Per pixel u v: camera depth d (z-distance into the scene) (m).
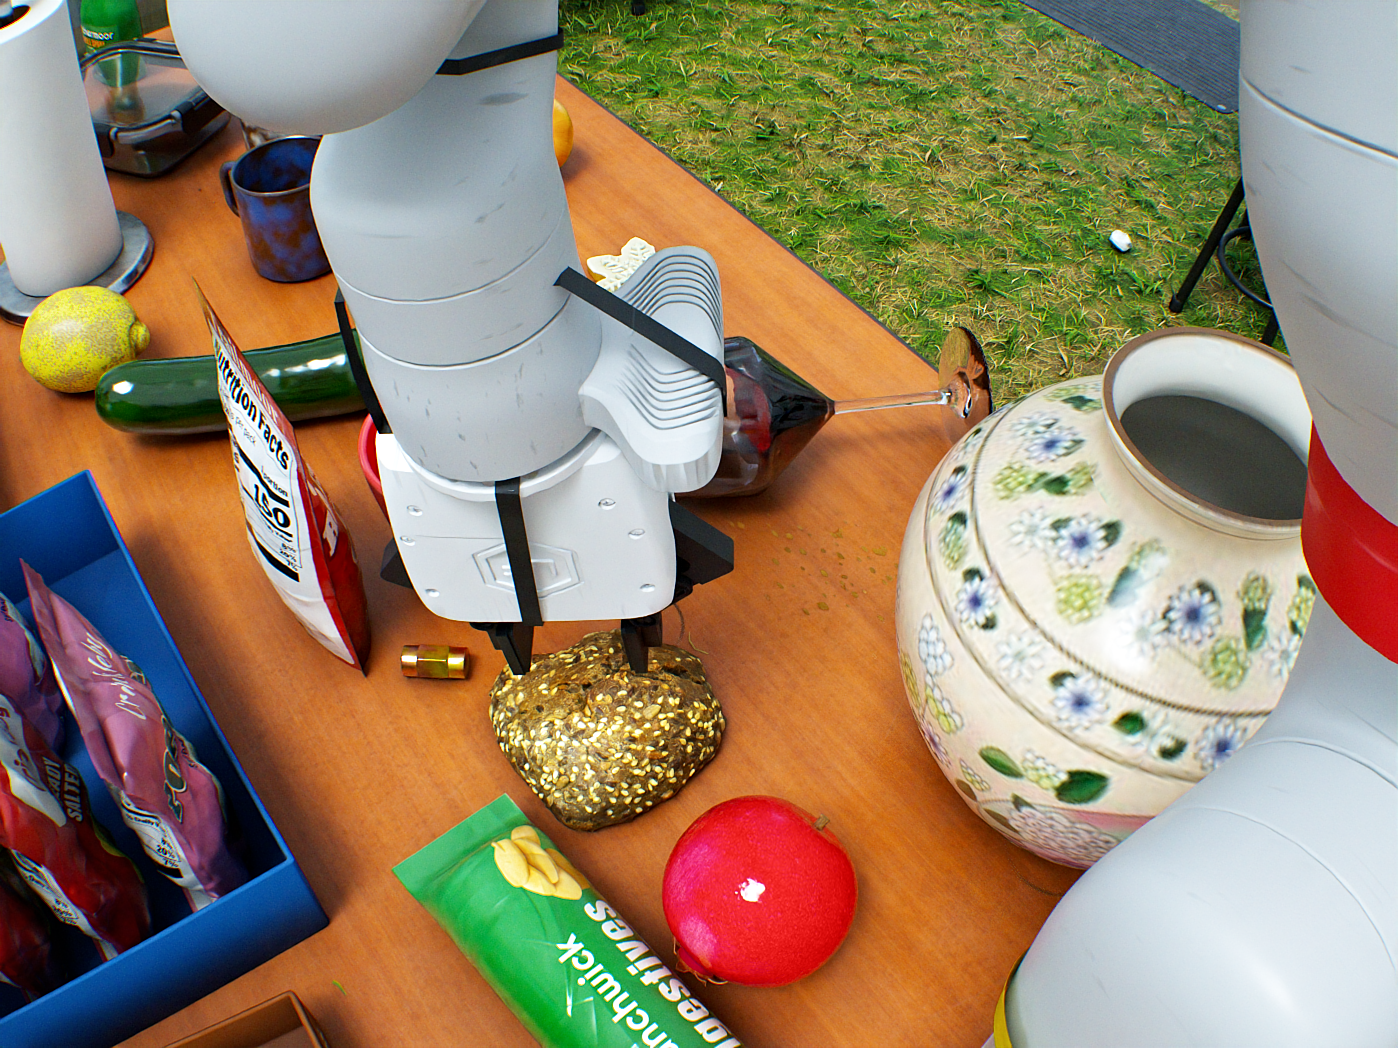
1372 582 0.202
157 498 0.706
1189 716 0.412
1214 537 0.411
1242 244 2.279
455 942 0.499
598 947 0.471
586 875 0.562
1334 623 0.244
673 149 2.346
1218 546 0.414
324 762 0.593
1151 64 2.804
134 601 0.648
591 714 0.577
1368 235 0.138
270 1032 0.483
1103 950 0.241
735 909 0.472
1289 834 0.228
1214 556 0.416
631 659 0.522
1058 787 0.439
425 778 0.591
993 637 0.445
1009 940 0.547
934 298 2.080
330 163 0.300
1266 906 0.214
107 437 0.739
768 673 0.646
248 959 0.505
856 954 0.541
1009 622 0.442
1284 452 0.535
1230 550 0.413
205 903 0.530
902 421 0.783
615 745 0.569
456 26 0.229
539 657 0.619
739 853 0.481
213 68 0.229
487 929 0.479
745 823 0.491
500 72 0.298
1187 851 0.234
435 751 0.602
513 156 0.299
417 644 0.646
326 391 0.728
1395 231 0.134
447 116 0.298
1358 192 0.137
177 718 0.599
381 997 0.512
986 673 0.447
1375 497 0.189
